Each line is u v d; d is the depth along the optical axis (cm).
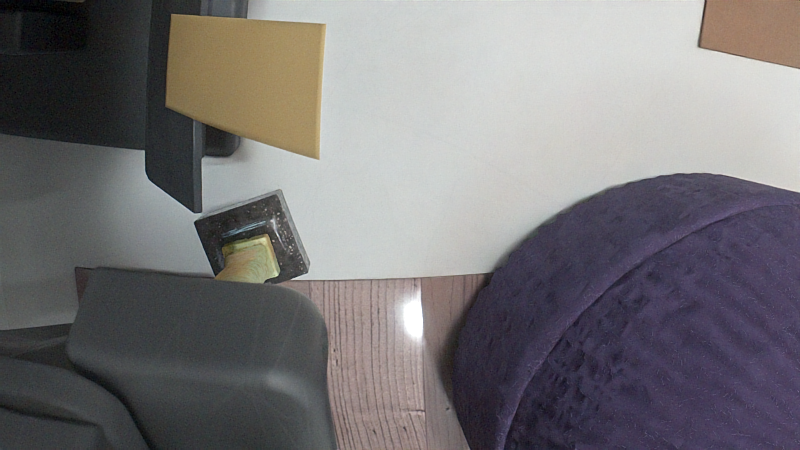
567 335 16.1
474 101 22.5
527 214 23.2
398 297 20.0
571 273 18.5
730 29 28.7
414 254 20.8
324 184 19.4
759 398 13.0
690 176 25.1
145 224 15.9
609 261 18.2
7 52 9.5
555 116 24.2
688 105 27.5
